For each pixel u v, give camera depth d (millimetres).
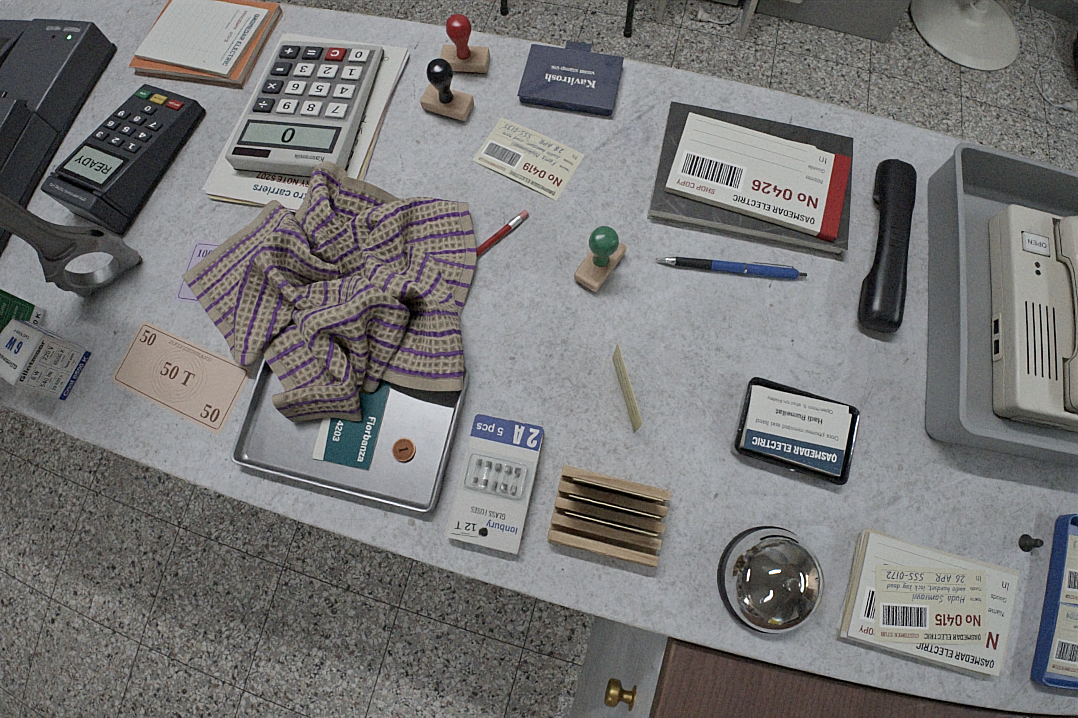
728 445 505
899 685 439
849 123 595
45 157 631
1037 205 553
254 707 1275
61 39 633
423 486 506
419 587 1342
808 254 554
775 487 493
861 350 523
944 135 587
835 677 445
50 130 627
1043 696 422
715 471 499
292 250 525
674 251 562
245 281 525
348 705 1270
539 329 546
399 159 609
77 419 544
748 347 530
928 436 497
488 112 621
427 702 1266
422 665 1290
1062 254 494
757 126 580
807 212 539
